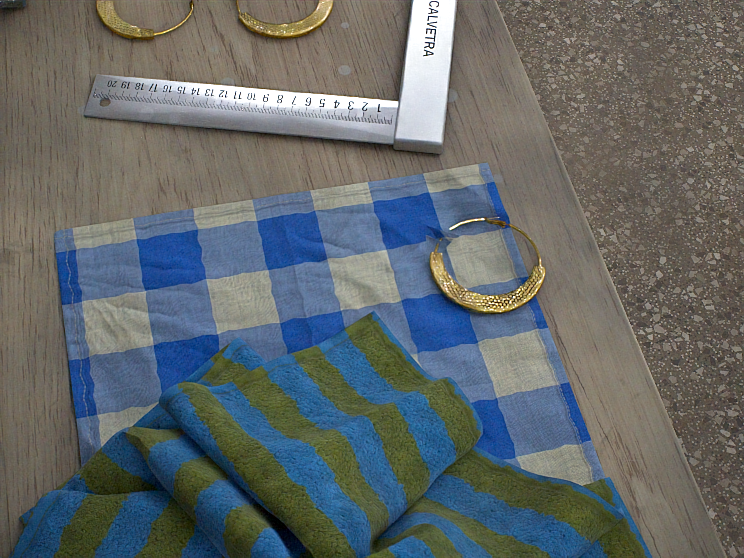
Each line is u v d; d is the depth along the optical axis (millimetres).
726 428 1643
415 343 697
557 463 658
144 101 792
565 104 1961
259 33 830
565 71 2002
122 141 776
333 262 727
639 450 665
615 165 1893
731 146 1922
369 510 595
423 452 633
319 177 764
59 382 678
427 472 632
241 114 786
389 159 774
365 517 589
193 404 625
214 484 589
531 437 666
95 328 696
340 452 608
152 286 714
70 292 710
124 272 718
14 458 651
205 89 798
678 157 1906
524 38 2041
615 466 659
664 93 1981
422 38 818
